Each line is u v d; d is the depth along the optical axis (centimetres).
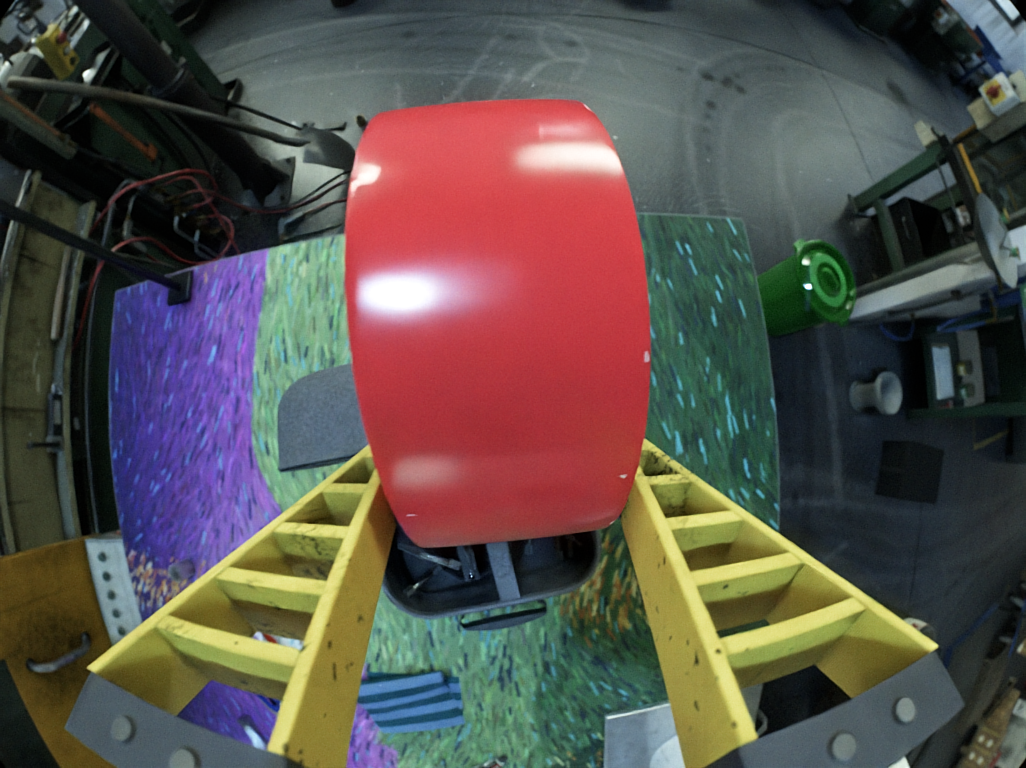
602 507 8.1
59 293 62.1
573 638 57.3
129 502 55.9
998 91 41.8
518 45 163.0
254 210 140.7
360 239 5.8
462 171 6.1
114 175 84.6
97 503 71.6
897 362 157.7
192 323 58.9
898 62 183.6
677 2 171.1
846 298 116.7
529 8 165.9
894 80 179.3
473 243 5.9
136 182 91.8
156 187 96.4
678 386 60.5
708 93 164.6
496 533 8.6
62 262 62.7
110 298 86.6
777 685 144.0
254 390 58.5
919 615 148.1
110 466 84.5
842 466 152.6
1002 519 154.9
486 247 5.9
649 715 55.0
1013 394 97.7
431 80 159.8
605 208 6.1
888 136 171.1
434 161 6.2
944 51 149.9
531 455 6.9
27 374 54.4
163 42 87.1
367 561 6.8
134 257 93.0
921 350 159.1
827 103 169.5
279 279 59.9
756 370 61.2
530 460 6.9
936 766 135.2
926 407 156.9
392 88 159.0
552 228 6.0
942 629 147.6
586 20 166.2
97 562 61.0
